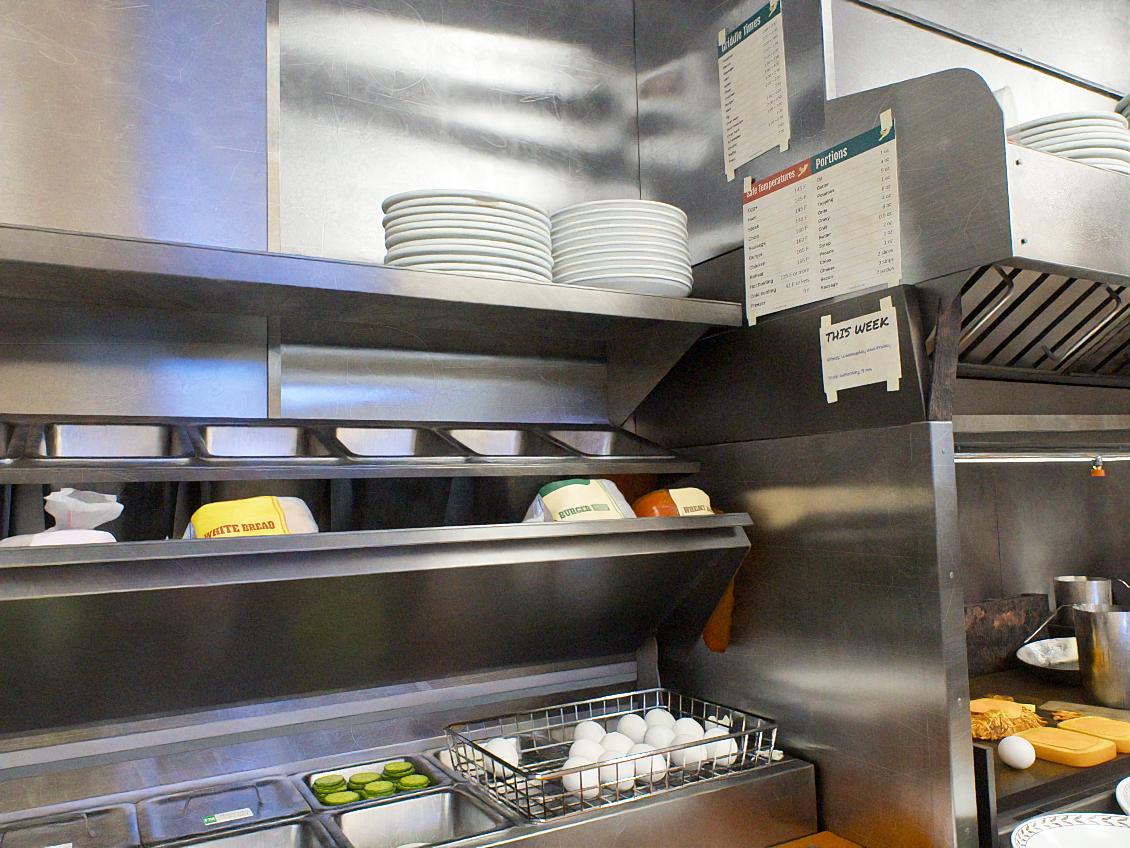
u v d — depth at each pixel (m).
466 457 1.087
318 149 1.253
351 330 1.256
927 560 0.963
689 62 1.414
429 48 1.353
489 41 1.407
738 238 1.301
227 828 0.928
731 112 1.317
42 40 1.089
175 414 1.131
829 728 1.093
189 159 1.165
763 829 1.052
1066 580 1.966
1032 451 1.482
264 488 0.987
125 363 1.107
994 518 1.956
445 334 1.328
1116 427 1.412
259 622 0.934
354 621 1.001
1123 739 1.249
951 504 0.968
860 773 1.048
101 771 1.017
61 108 1.094
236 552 0.822
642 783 1.027
